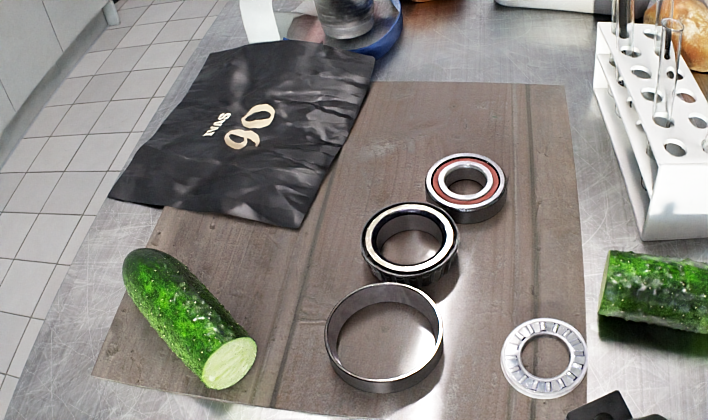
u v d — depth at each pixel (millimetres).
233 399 390
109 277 482
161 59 2463
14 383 1476
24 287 1712
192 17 2683
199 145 560
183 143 570
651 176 410
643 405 341
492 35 632
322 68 587
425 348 396
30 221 1914
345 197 497
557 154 495
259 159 531
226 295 449
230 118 587
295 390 389
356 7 633
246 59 622
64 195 1971
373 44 610
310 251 465
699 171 369
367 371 391
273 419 380
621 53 461
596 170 480
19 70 2126
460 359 386
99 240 513
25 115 2281
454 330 401
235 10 757
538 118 528
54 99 2431
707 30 520
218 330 378
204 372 370
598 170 480
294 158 521
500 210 464
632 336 376
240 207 497
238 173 523
